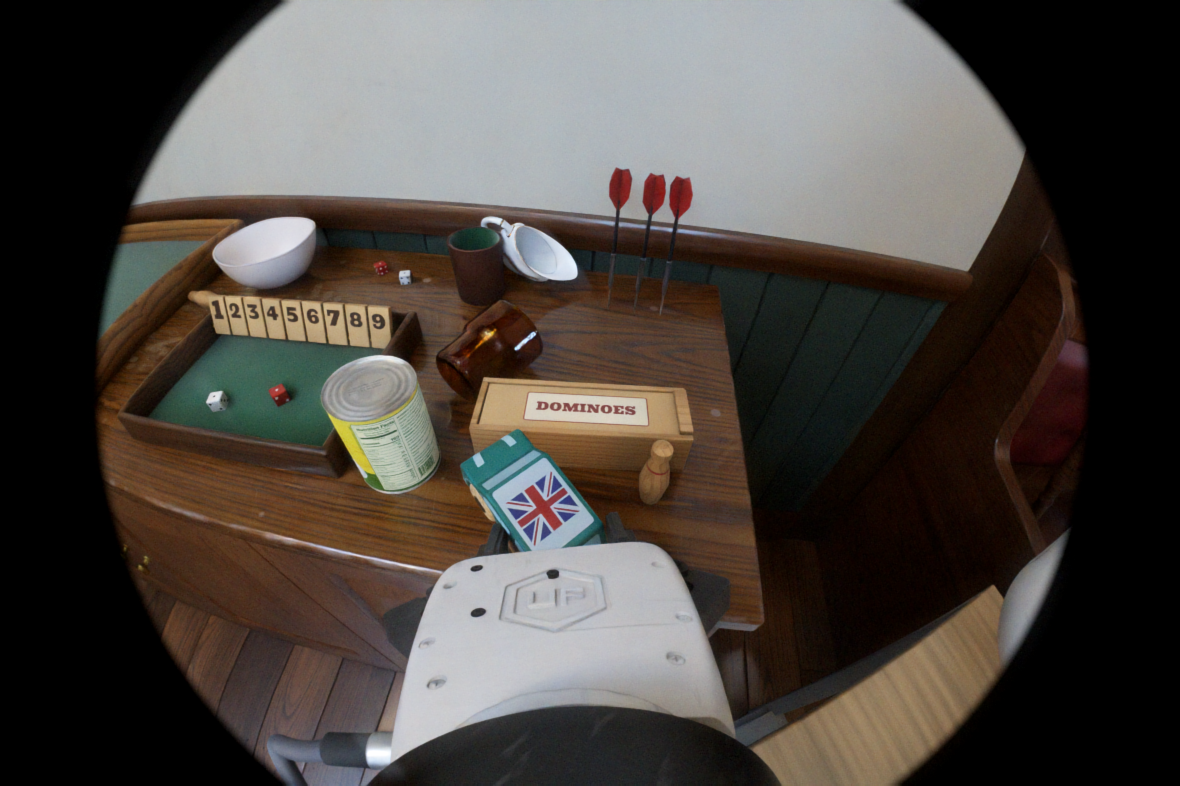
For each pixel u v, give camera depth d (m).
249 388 0.452
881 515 0.927
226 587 0.614
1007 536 0.575
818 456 0.960
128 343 0.483
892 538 0.873
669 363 0.531
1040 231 0.544
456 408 0.461
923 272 0.604
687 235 0.623
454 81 0.530
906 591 0.795
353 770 0.779
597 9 0.457
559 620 0.136
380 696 0.894
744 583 0.344
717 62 0.481
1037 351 0.561
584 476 0.409
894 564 0.850
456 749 0.066
